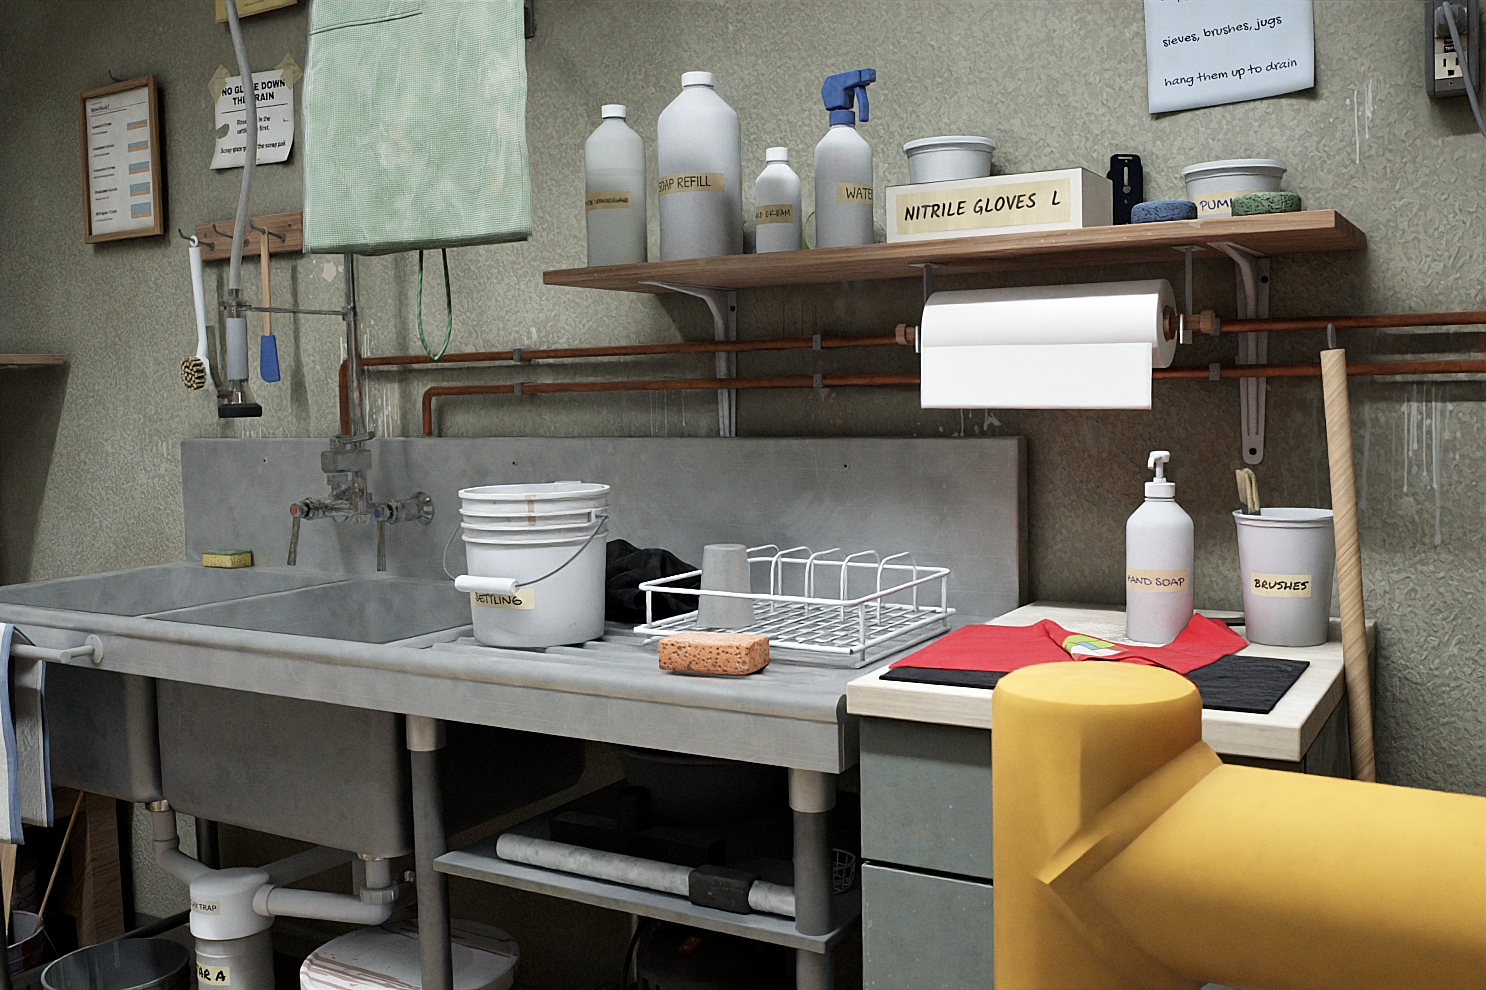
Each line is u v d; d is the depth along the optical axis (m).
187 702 1.944
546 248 2.233
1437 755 1.609
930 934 1.343
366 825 1.774
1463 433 1.572
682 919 1.517
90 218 2.806
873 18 1.913
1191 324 1.531
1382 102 1.591
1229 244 1.519
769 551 2.007
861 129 1.934
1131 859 0.487
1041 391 1.586
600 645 1.711
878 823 1.364
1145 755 0.494
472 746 1.885
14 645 1.979
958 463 1.847
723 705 1.430
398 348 2.415
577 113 2.183
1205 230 1.445
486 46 1.603
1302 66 1.626
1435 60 1.516
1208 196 1.590
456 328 2.343
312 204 1.726
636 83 2.122
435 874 1.725
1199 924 0.472
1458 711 1.594
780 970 1.767
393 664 1.669
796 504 1.978
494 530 1.682
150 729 2.027
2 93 2.977
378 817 1.764
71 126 2.856
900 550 1.900
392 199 1.683
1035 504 1.843
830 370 1.986
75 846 2.841
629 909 1.554
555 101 2.203
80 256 2.868
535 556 1.678
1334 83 1.616
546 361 2.249
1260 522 1.470
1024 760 0.510
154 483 2.790
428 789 1.717
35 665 2.023
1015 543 1.814
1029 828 0.510
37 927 2.479
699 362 2.098
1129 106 1.742
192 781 1.952
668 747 1.473
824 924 1.442
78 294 2.880
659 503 2.100
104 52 2.784
